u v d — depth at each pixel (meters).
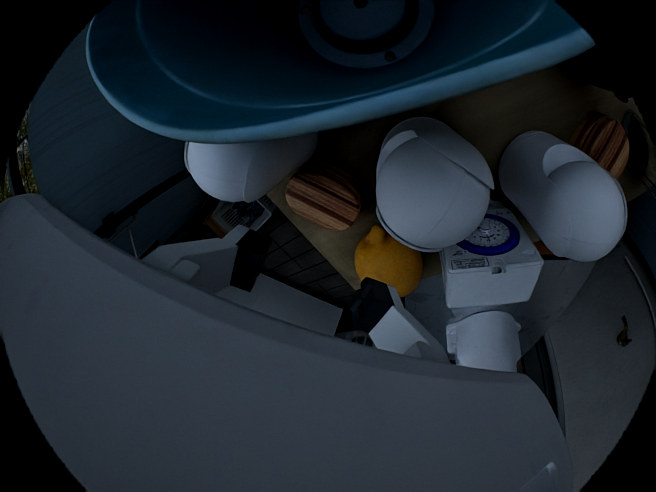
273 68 0.097
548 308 0.303
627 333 0.312
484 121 0.132
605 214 0.055
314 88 0.094
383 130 0.168
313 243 0.291
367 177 0.204
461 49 0.056
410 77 0.072
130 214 0.501
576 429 0.302
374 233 0.204
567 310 0.670
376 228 0.205
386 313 0.077
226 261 0.061
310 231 0.277
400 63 0.102
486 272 0.121
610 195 0.051
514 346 0.311
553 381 0.612
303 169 0.189
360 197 0.199
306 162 0.210
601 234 0.060
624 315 0.368
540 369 0.706
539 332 0.359
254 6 0.076
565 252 0.085
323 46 0.124
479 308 0.362
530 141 0.111
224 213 1.374
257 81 0.083
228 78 0.073
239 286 0.071
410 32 0.100
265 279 1.796
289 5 0.093
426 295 0.379
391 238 0.199
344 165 0.202
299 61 0.110
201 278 0.055
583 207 0.066
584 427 0.274
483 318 0.357
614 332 0.389
